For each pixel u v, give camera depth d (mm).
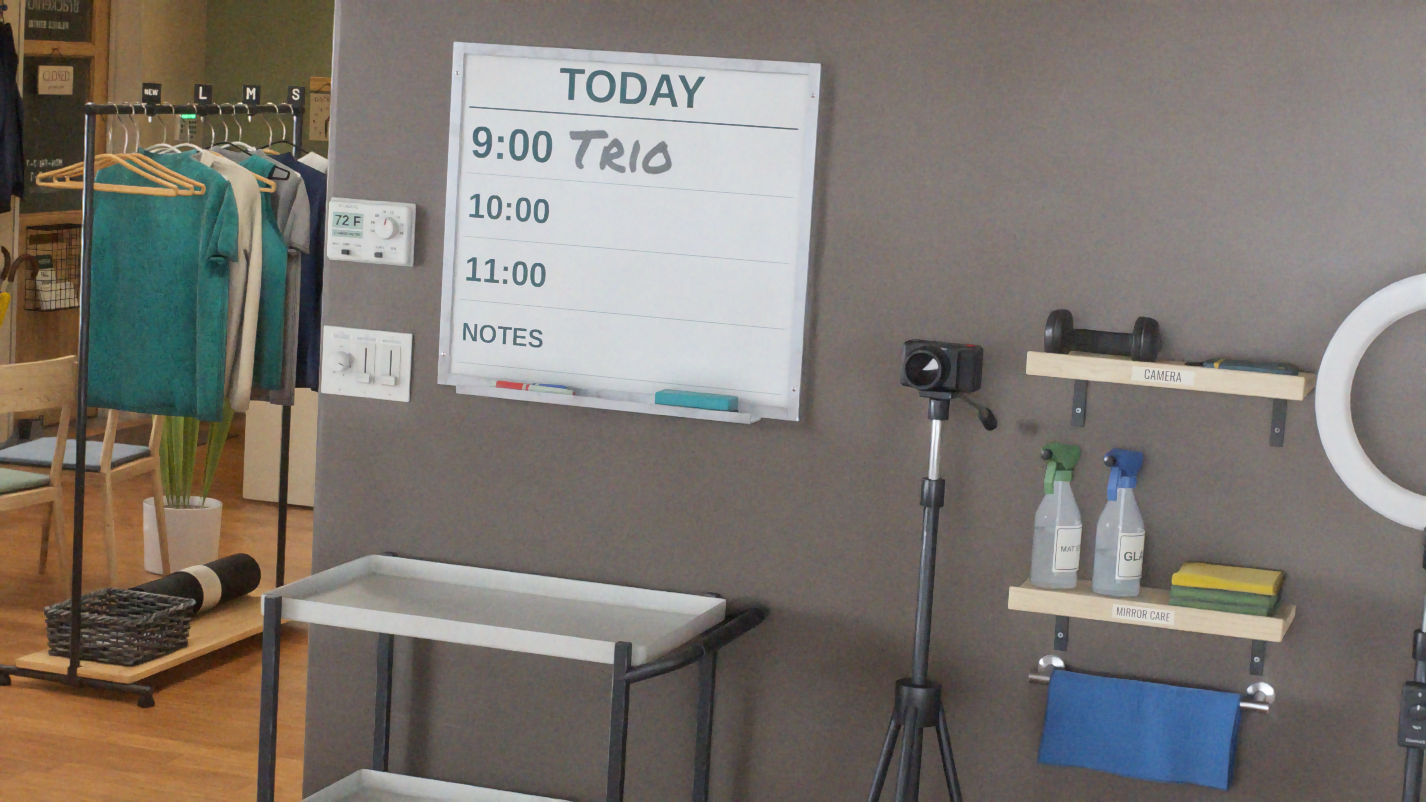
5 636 7398
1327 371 3665
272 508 9662
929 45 4002
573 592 4223
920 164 4025
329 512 4408
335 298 4363
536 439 4275
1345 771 3914
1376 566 3869
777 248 4102
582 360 4225
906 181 4035
